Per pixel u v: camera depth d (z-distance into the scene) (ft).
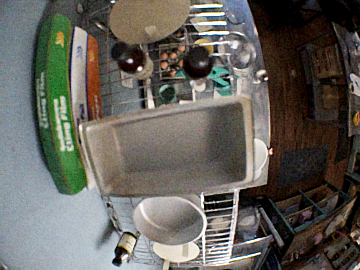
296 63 4.847
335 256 1.587
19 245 0.225
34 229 0.381
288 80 5.048
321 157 5.359
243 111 0.578
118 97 1.705
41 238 0.398
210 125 0.806
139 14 0.827
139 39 0.860
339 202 5.615
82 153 0.722
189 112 0.801
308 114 5.157
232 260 1.857
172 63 2.621
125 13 0.831
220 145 0.818
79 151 0.677
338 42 1.978
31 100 0.531
